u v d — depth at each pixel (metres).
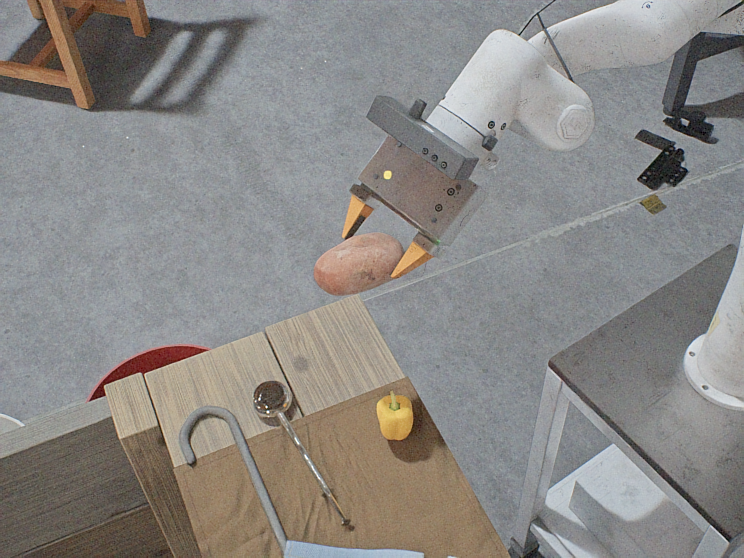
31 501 1.220
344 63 2.815
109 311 2.209
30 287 2.265
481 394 2.015
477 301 2.187
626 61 1.051
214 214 2.406
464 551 0.988
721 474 1.146
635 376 1.244
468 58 2.812
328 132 2.607
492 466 1.900
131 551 1.416
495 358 2.077
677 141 2.534
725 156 2.491
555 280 2.222
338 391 1.128
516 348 2.094
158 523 1.391
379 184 0.987
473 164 0.897
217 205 2.428
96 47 2.907
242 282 2.255
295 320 1.203
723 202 2.375
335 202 2.422
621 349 1.274
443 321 2.151
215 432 1.095
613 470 1.531
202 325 2.172
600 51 1.055
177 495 1.262
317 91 2.730
